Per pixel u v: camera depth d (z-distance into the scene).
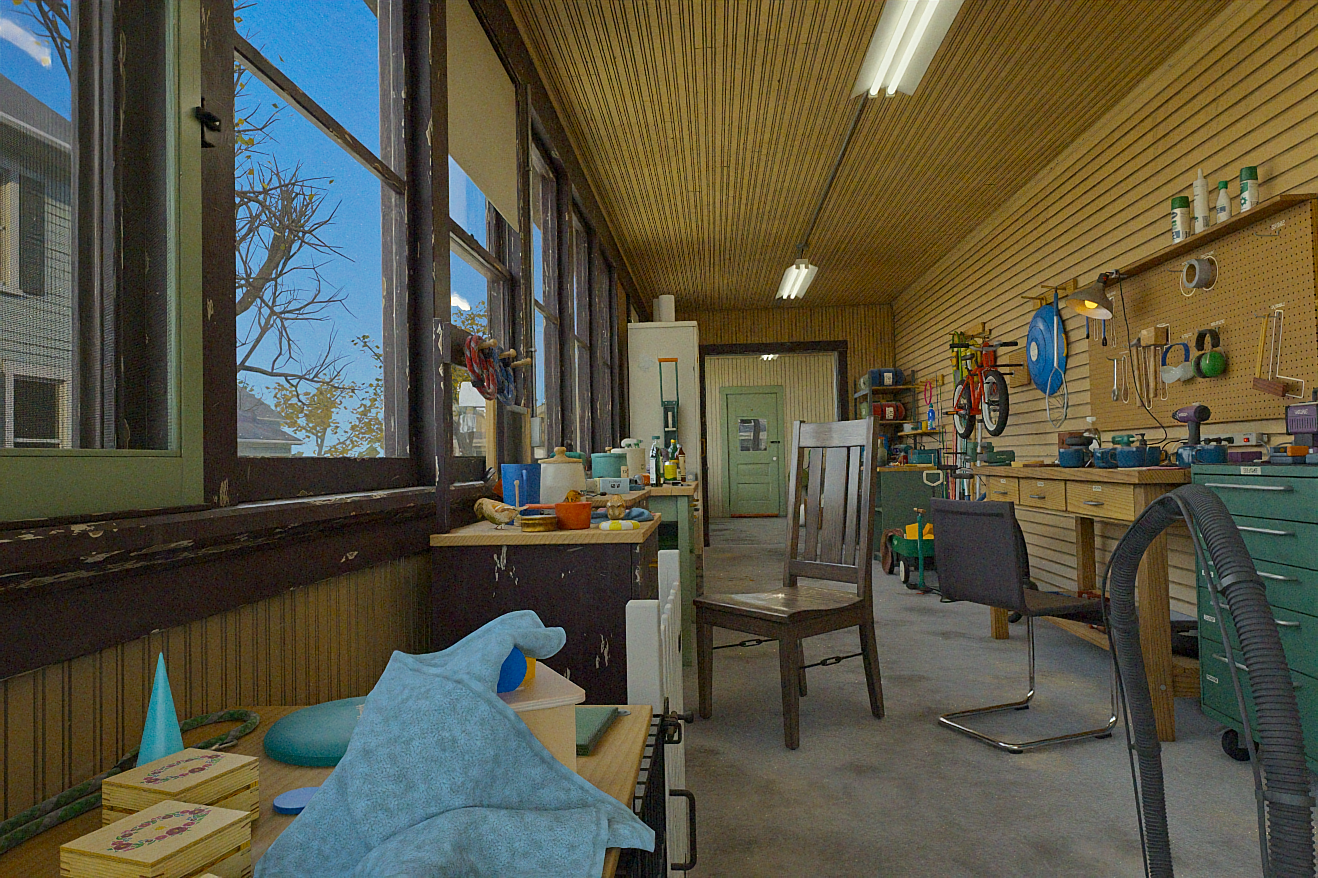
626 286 7.135
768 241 6.573
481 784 0.679
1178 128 3.646
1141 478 2.806
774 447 14.013
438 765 0.665
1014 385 5.629
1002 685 3.566
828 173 5.029
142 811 0.650
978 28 3.347
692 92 3.869
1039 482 3.780
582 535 1.847
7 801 0.843
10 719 0.848
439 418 1.900
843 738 2.944
